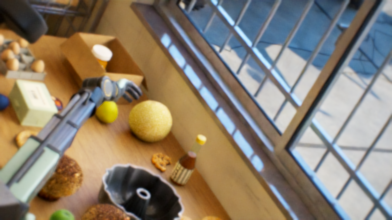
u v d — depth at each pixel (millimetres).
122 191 3086
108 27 3942
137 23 3790
